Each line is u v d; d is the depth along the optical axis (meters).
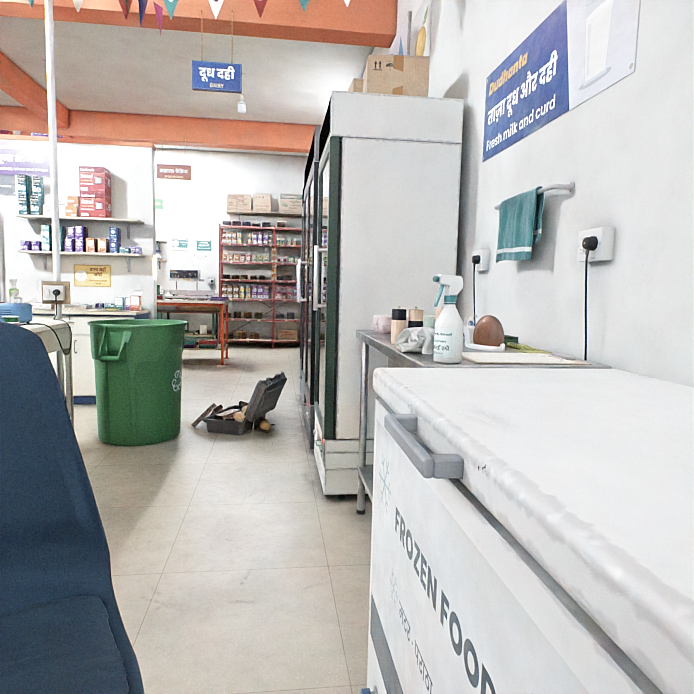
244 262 8.835
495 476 0.522
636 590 0.319
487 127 2.276
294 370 6.654
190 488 2.699
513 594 0.486
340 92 2.374
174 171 7.213
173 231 9.022
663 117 1.244
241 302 9.288
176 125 7.185
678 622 0.287
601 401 0.854
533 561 0.467
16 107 6.918
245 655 1.485
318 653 1.500
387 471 1.028
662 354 1.239
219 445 3.441
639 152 1.325
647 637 0.306
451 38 2.772
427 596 0.754
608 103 1.451
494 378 1.058
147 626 1.601
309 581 1.868
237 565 1.964
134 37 4.919
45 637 0.706
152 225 4.817
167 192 8.943
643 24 1.315
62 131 7.016
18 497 0.845
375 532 1.142
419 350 1.545
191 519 2.341
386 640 1.021
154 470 2.949
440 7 2.966
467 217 2.513
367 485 2.187
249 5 3.906
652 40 1.283
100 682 0.607
